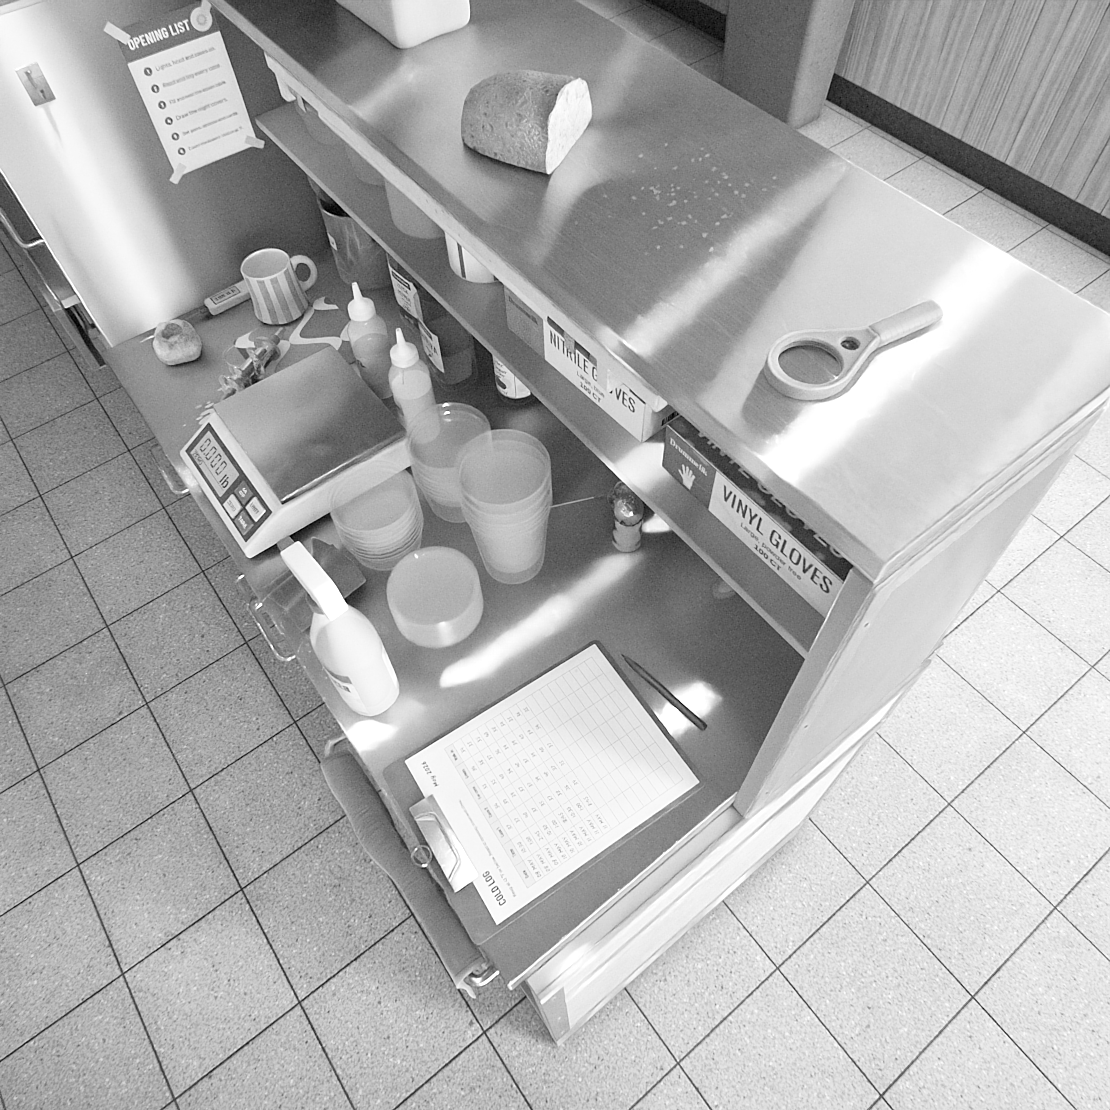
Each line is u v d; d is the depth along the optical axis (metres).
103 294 1.375
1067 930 1.714
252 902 1.797
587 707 1.048
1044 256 2.857
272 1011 1.682
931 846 1.813
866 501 0.566
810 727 0.839
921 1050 1.608
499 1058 1.625
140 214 1.327
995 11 2.735
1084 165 2.759
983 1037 1.616
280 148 1.396
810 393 0.611
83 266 1.326
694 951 1.716
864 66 3.216
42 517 2.386
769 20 3.103
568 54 0.902
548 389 0.987
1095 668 2.026
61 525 2.368
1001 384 0.620
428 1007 1.677
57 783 1.956
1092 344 0.639
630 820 0.970
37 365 2.728
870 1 3.062
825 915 1.745
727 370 0.637
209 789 1.936
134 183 1.291
